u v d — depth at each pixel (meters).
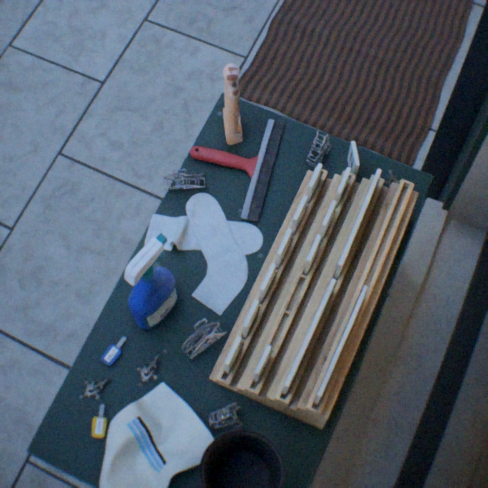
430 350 1.956
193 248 1.686
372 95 2.776
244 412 1.523
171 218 1.719
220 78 2.811
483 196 1.975
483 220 2.068
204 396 1.537
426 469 1.724
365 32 2.908
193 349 1.583
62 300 2.415
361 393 1.879
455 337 1.890
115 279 2.452
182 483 1.453
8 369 2.305
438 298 2.022
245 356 1.565
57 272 2.459
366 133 2.702
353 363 1.571
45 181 2.610
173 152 2.668
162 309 1.562
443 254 2.081
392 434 1.854
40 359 2.323
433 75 2.816
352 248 1.586
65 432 1.496
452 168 2.356
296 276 1.589
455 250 2.087
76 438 1.491
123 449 1.449
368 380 1.894
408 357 1.947
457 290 2.033
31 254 2.486
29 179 2.614
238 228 1.709
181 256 1.680
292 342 1.519
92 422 1.507
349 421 1.846
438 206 2.119
